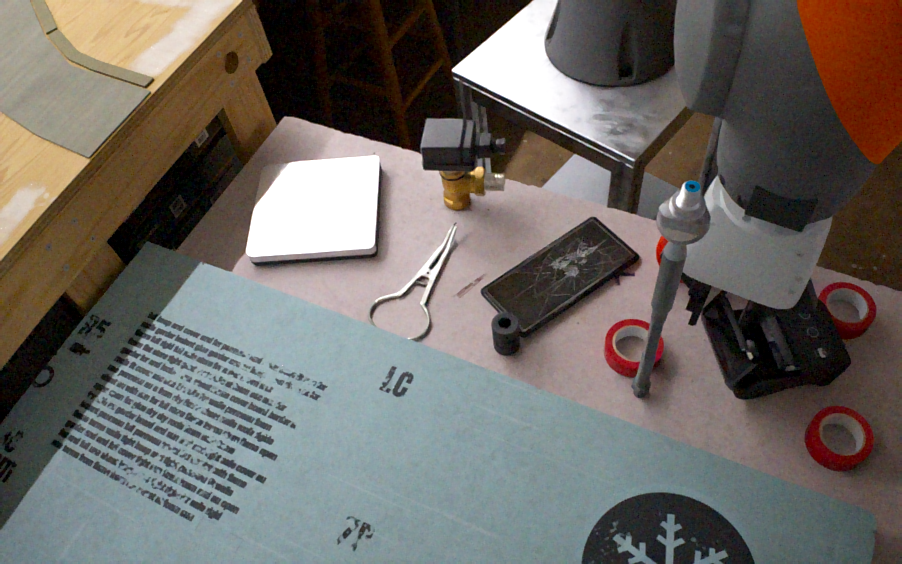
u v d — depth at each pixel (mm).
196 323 774
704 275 616
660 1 1154
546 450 657
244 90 944
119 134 757
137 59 817
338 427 691
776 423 680
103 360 759
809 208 472
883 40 364
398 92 1964
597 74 1224
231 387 726
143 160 799
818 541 590
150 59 814
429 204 872
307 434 690
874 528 589
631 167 1153
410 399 699
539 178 2050
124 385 740
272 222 854
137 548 645
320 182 882
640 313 760
